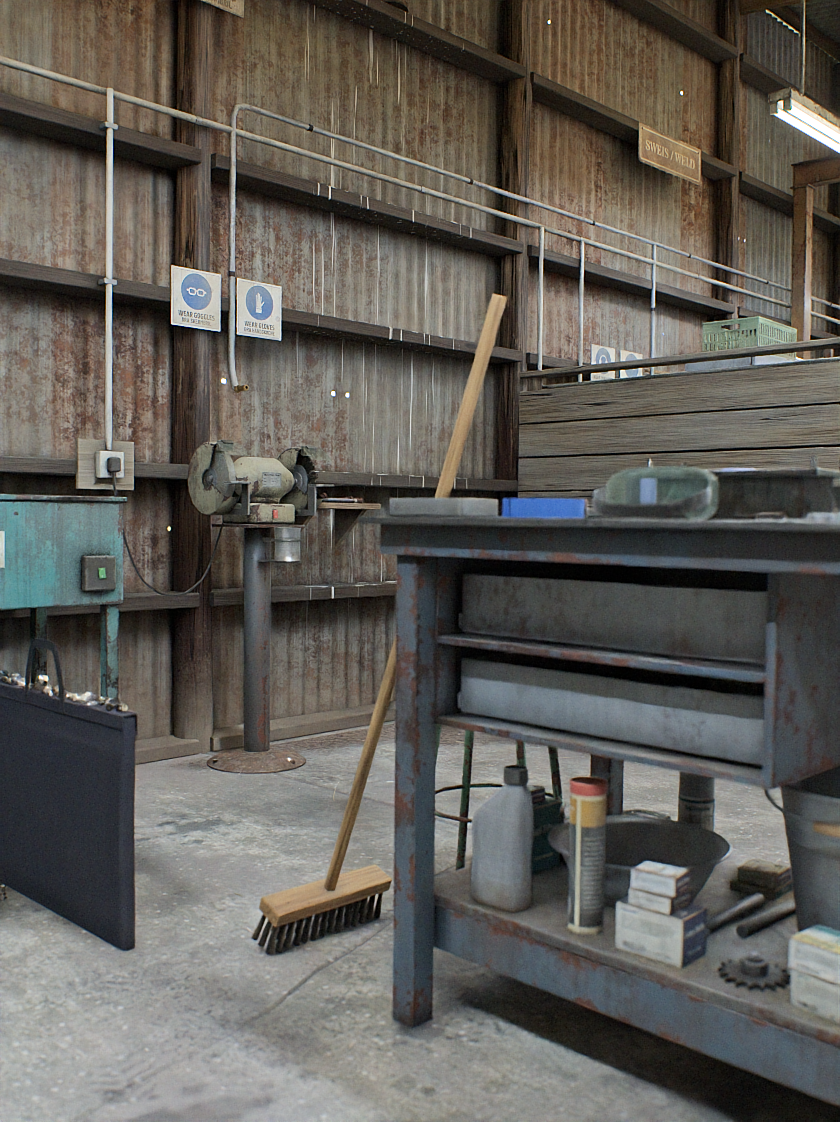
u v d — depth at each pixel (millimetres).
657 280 6050
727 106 6351
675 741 1529
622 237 5815
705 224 6400
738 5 6332
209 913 2303
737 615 1457
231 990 1928
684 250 6246
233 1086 1600
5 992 1903
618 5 5688
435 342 4604
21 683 2348
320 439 4385
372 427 4568
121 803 2078
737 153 6367
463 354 4811
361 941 2165
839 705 1511
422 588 1768
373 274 4541
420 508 1749
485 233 4803
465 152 4933
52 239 3539
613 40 5711
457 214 4902
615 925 1679
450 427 4910
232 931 2205
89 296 3598
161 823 2974
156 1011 1841
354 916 2228
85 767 2165
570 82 5459
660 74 6035
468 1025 1805
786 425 4084
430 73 4750
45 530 2737
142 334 3798
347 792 3342
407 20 4420
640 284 5672
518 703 1732
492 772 3620
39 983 1943
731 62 6335
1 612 3307
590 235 5606
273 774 3578
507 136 5010
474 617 1796
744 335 5851
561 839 1857
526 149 5017
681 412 4405
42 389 3537
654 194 6018
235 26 4020
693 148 5988
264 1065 1663
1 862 2445
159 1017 1819
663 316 6105
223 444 3508
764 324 5852
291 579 4314
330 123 4353
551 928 1665
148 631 3845
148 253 3792
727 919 1673
